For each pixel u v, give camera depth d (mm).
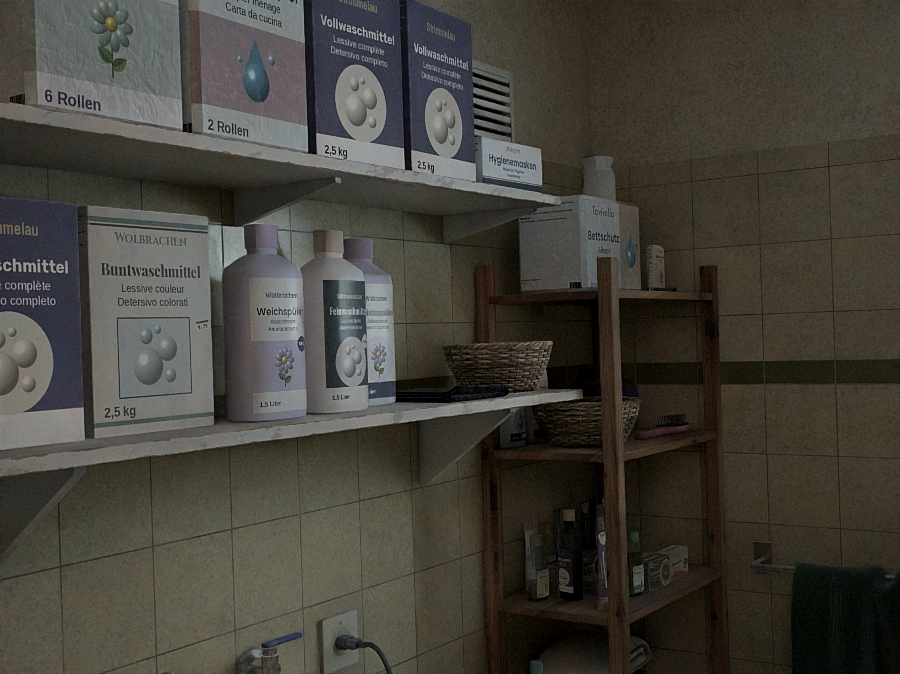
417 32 1758
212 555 1667
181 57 1380
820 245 2392
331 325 1623
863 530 2355
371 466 1977
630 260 2326
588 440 2206
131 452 1247
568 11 2611
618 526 2088
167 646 1593
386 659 1833
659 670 2617
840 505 2380
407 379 2069
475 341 2257
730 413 2509
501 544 2254
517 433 2271
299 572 1819
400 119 1715
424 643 2092
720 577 2493
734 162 2493
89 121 1213
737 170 2489
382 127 1681
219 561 1678
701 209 2537
